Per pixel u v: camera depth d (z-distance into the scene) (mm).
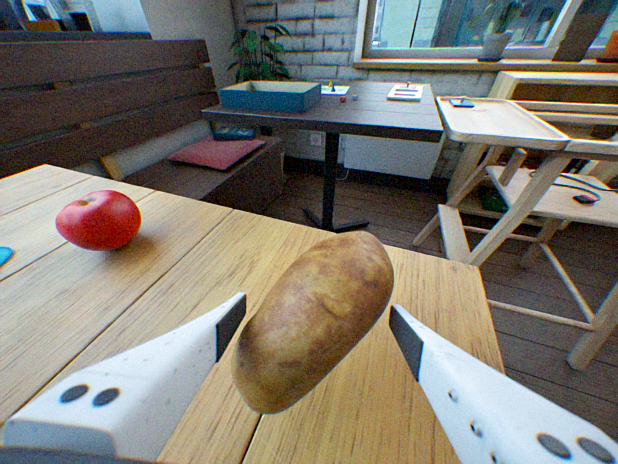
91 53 832
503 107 731
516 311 773
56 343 168
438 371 70
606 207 636
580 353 769
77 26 881
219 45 1440
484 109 716
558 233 1353
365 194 1725
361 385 144
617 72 1052
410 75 1358
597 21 1049
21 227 275
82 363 157
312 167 1951
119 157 1048
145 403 51
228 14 1452
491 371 64
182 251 239
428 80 1340
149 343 69
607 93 1099
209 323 84
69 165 844
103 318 183
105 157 965
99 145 916
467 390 58
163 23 1098
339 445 123
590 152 474
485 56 1217
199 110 1334
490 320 176
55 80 762
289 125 648
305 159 1928
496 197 1427
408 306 186
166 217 286
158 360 61
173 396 60
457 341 164
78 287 206
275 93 659
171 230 266
